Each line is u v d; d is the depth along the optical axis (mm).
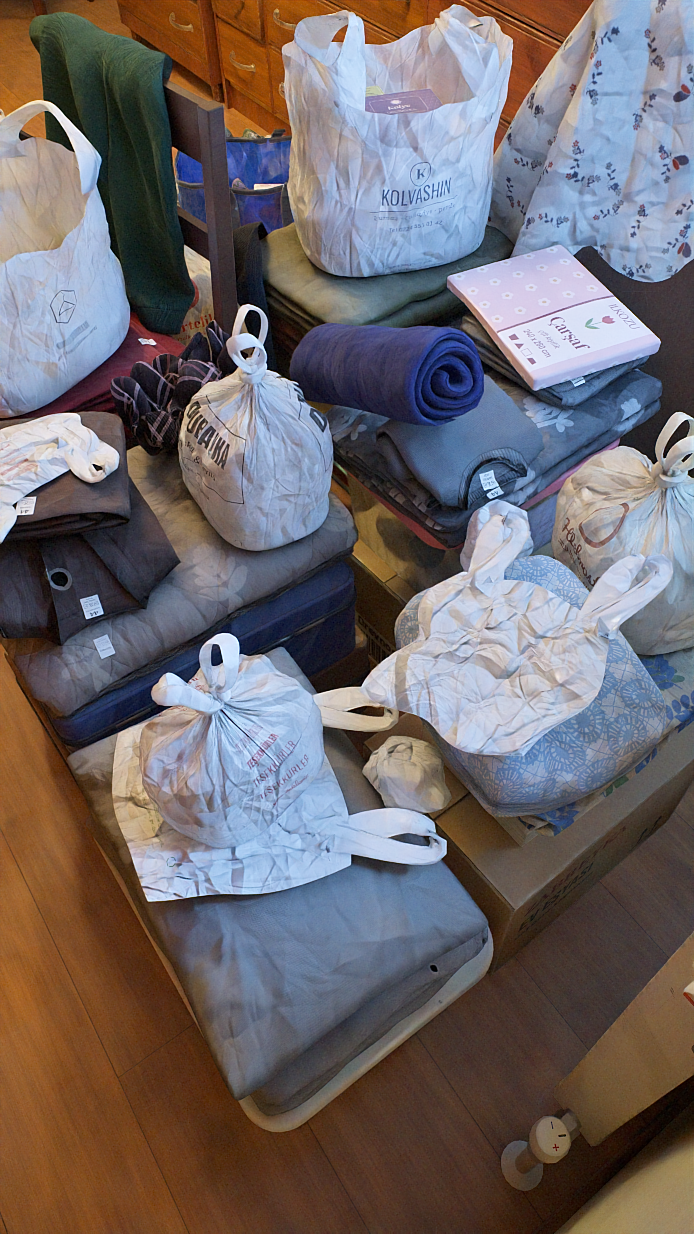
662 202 1310
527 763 863
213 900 930
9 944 1365
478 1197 1153
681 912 1372
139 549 1116
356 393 1121
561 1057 1251
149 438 1247
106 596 1114
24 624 1067
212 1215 1148
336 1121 1208
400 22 2244
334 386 1169
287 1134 1200
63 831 1477
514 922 1145
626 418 1299
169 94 1307
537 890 1108
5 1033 1287
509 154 1466
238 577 1169
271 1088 923
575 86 1324
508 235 1573
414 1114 1211
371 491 1288
